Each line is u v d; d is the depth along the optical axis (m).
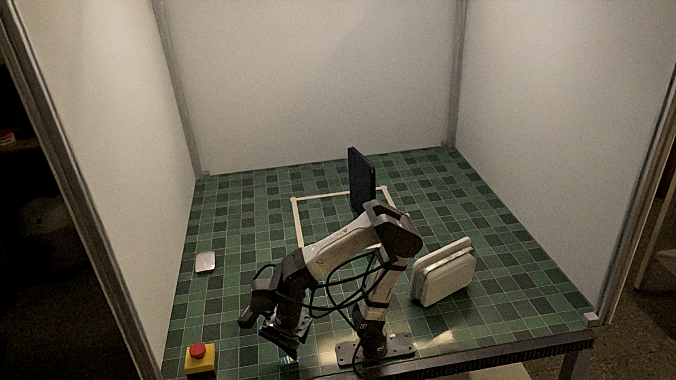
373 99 2.029
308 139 2.075
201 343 1.180
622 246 1.121
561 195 1.393
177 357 1.245
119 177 1.100
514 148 1.634
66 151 0.780
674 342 2.098
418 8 1.864
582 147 1.267
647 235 2.740
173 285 1.449
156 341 1.210
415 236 1.001
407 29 1.900
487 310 1.324
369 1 1.820
